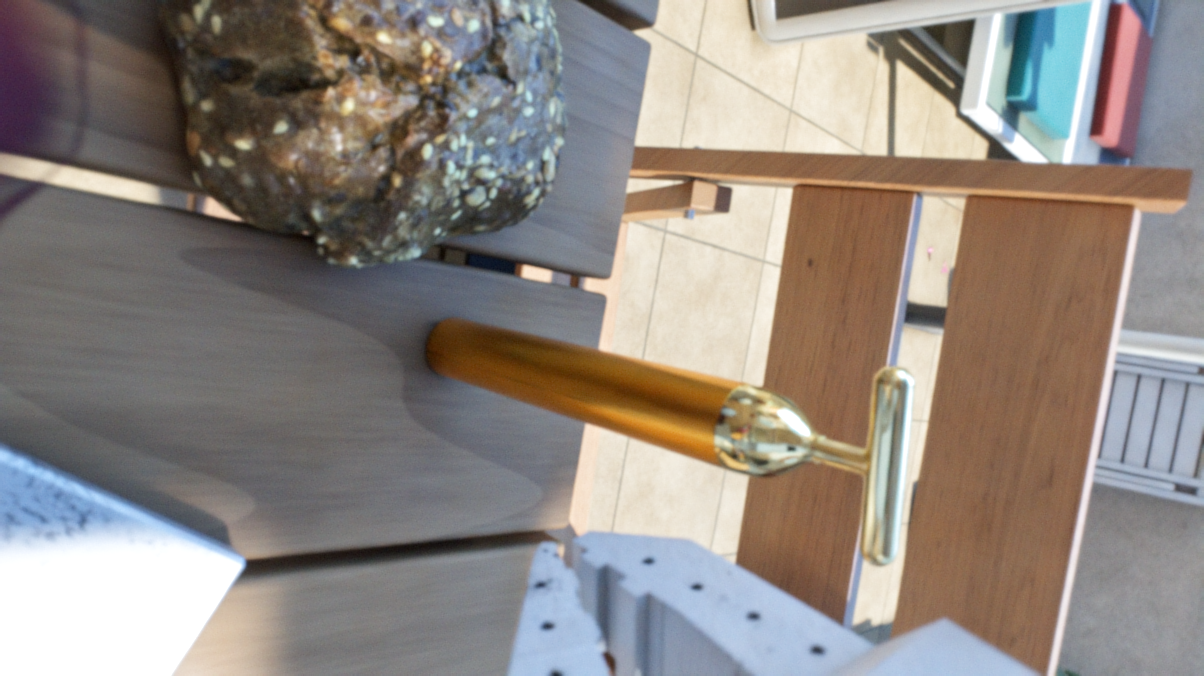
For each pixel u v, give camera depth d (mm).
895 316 493
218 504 208
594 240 290
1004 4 1171
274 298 211
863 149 1872
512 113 216
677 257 1450
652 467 1490
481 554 276
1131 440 2296
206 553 197
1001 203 463
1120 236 433
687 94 1403
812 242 519
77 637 179
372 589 246
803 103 1665
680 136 1406
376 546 246
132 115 181
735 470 163
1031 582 455
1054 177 441
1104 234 437
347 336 227
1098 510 2474
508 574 285
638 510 1480
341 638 240
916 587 486
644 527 1501
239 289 204
